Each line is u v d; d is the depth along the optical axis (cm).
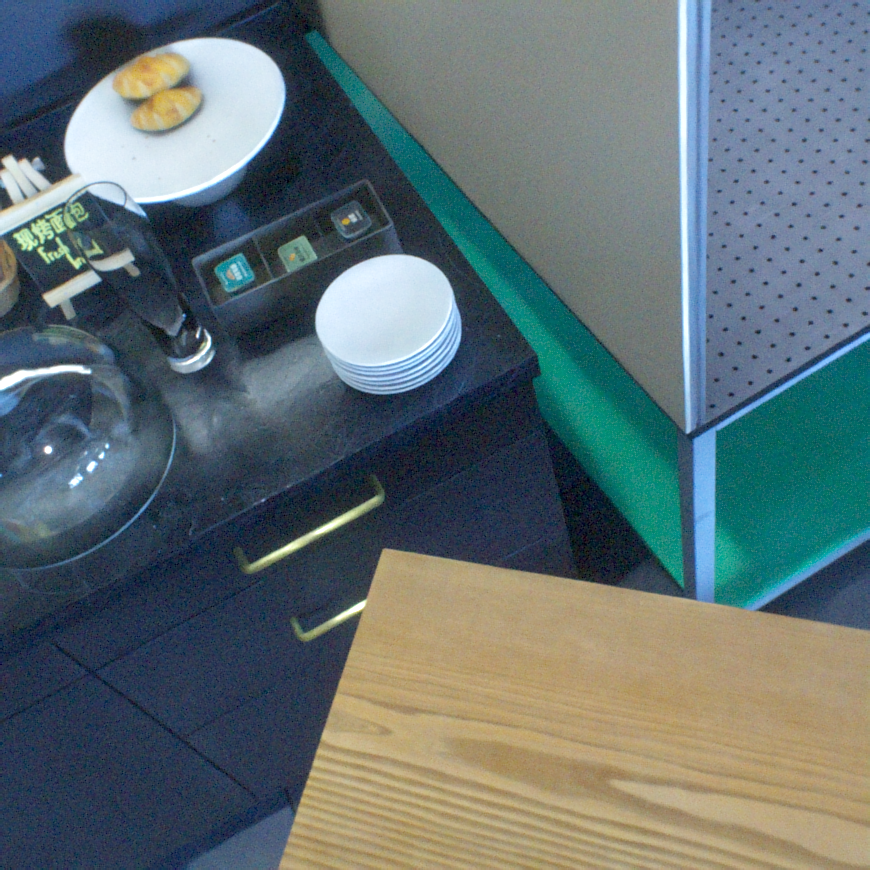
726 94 143.1
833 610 189.0
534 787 85.8
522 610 94.1
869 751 82.3
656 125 84.3
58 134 155.6
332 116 149.5
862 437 180.3
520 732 88.4
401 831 86.1
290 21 158.7
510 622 93.7
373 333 118.2
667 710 86.9
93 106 144.9
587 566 202.9
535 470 143.9
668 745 85.4
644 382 119.3
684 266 94.0
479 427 130.6
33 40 147.4
